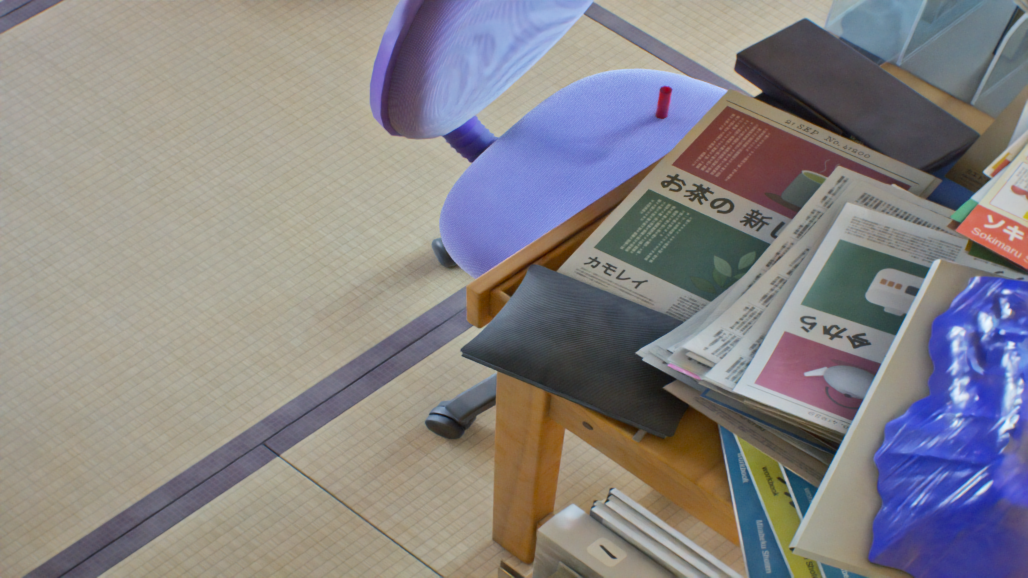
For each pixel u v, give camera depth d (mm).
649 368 1530
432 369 2330
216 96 2568
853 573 1434
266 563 2178
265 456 2257
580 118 2005
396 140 2531
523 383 1632
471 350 1561
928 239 1527
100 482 2233
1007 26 1712
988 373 1372
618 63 2615
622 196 1701
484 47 1740
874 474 1358
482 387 2197
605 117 2007
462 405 2192
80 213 2453
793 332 1477
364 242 2436
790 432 1439
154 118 2544
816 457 1445
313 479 2241
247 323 2363
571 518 1328
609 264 1597
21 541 2187
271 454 2258
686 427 1533
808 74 1700
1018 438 1331
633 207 1618
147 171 2494
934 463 1339
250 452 2259
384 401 2303
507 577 1322
